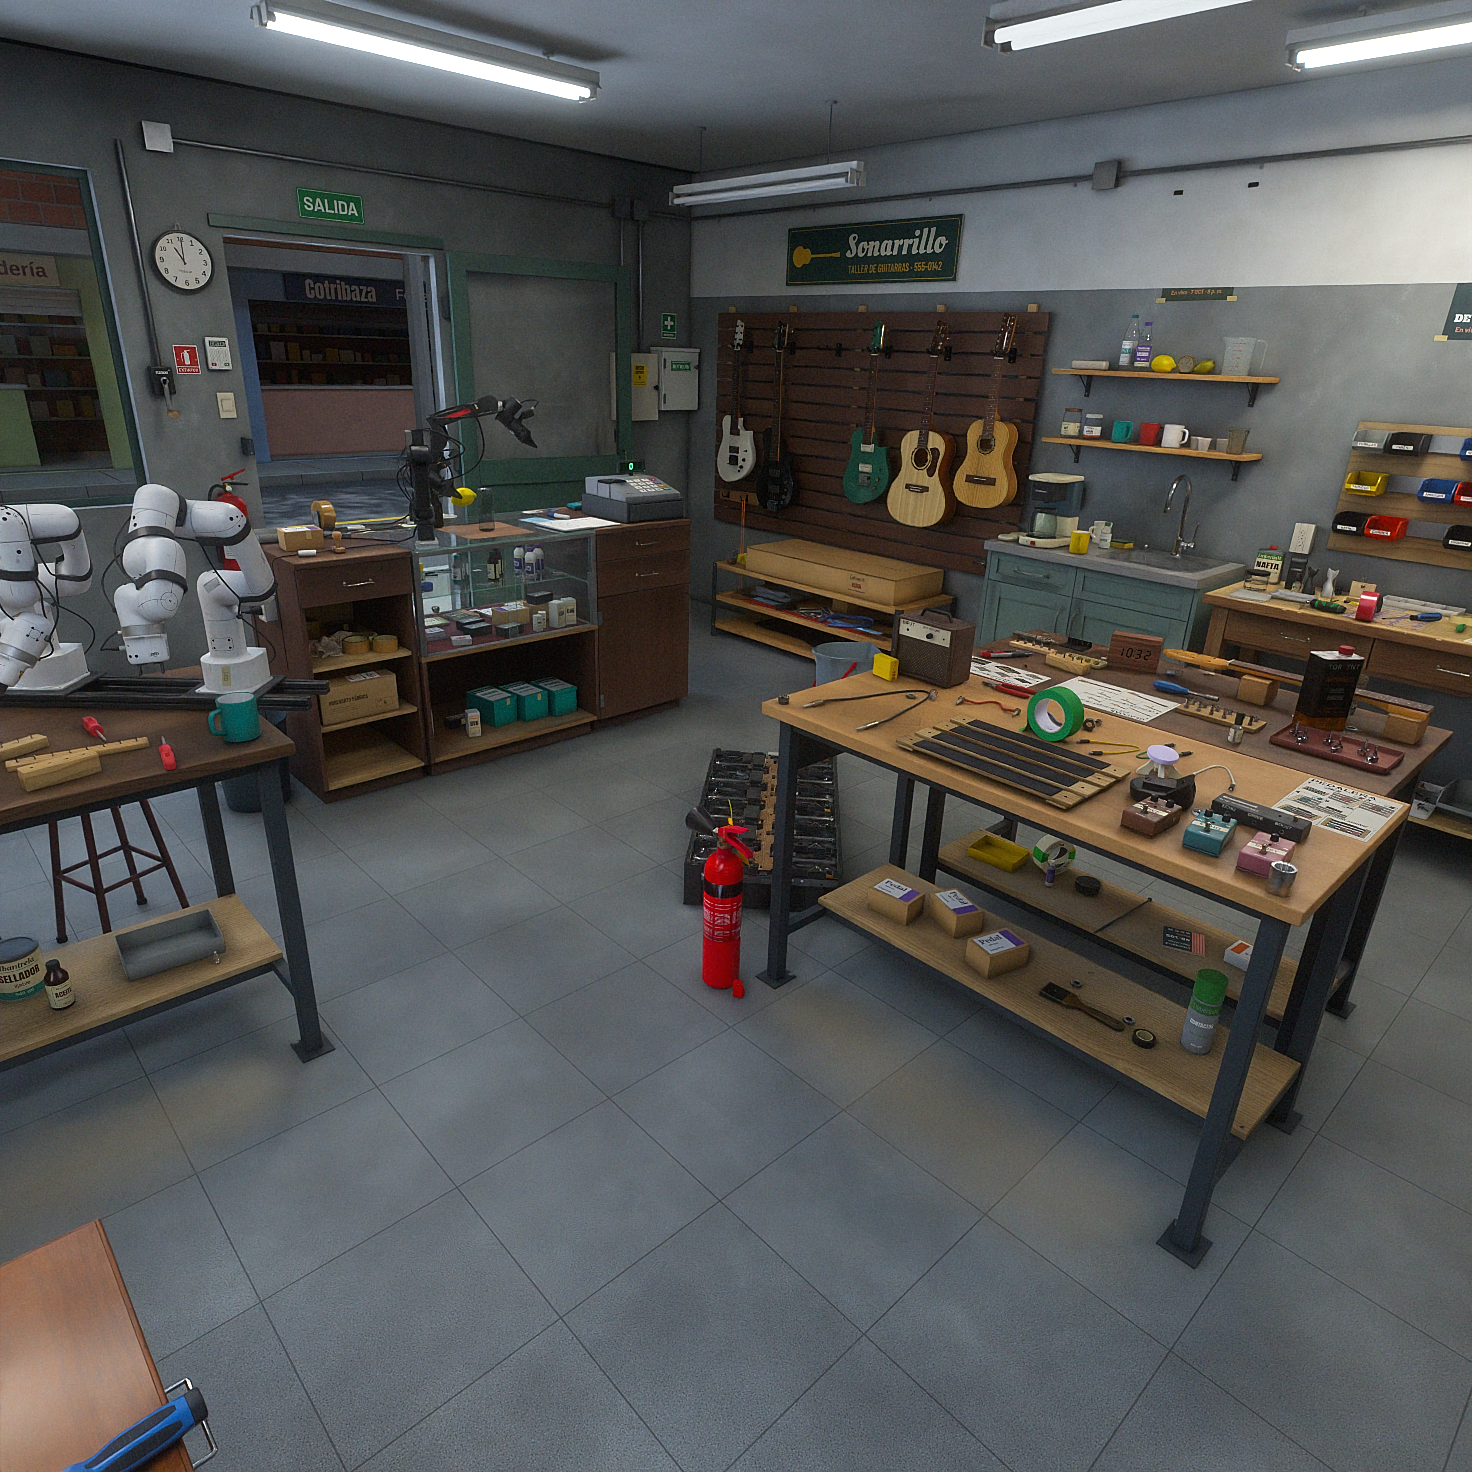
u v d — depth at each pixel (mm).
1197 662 2679
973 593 5186
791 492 5772
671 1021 2579
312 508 3793
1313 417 3832
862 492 5378
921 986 2761
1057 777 2021
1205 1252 1957
